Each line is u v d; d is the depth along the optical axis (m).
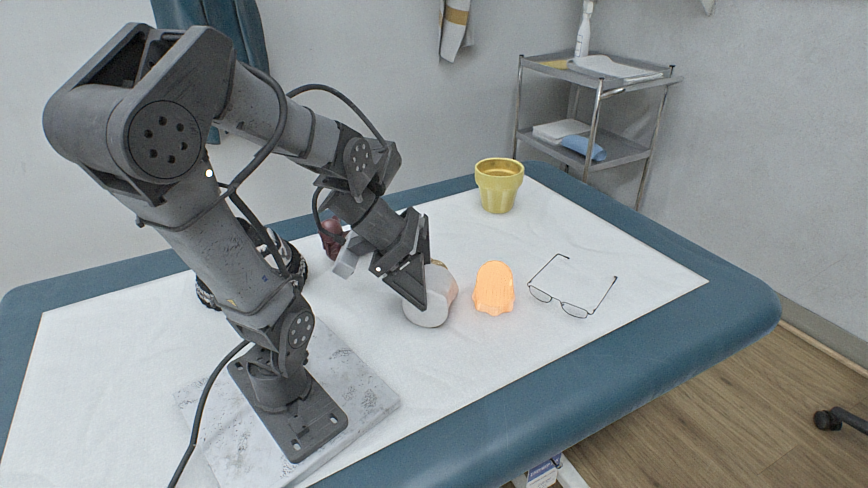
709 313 0.704
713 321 0.689
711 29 1.624
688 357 0.645
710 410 1.369
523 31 2.046
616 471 1.218
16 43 1.301
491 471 0.519
